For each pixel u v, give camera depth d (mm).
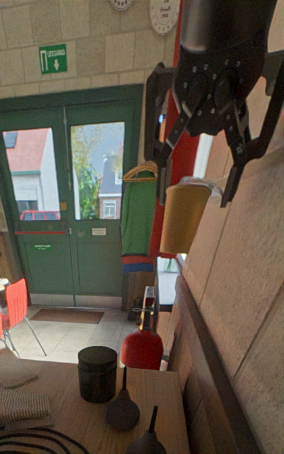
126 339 671
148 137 249
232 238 321
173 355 659
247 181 294
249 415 213
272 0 160
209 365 303
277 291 195
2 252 3447
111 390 385
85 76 2198
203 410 326
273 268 206
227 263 328
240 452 192
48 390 433
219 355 318
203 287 449
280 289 193
